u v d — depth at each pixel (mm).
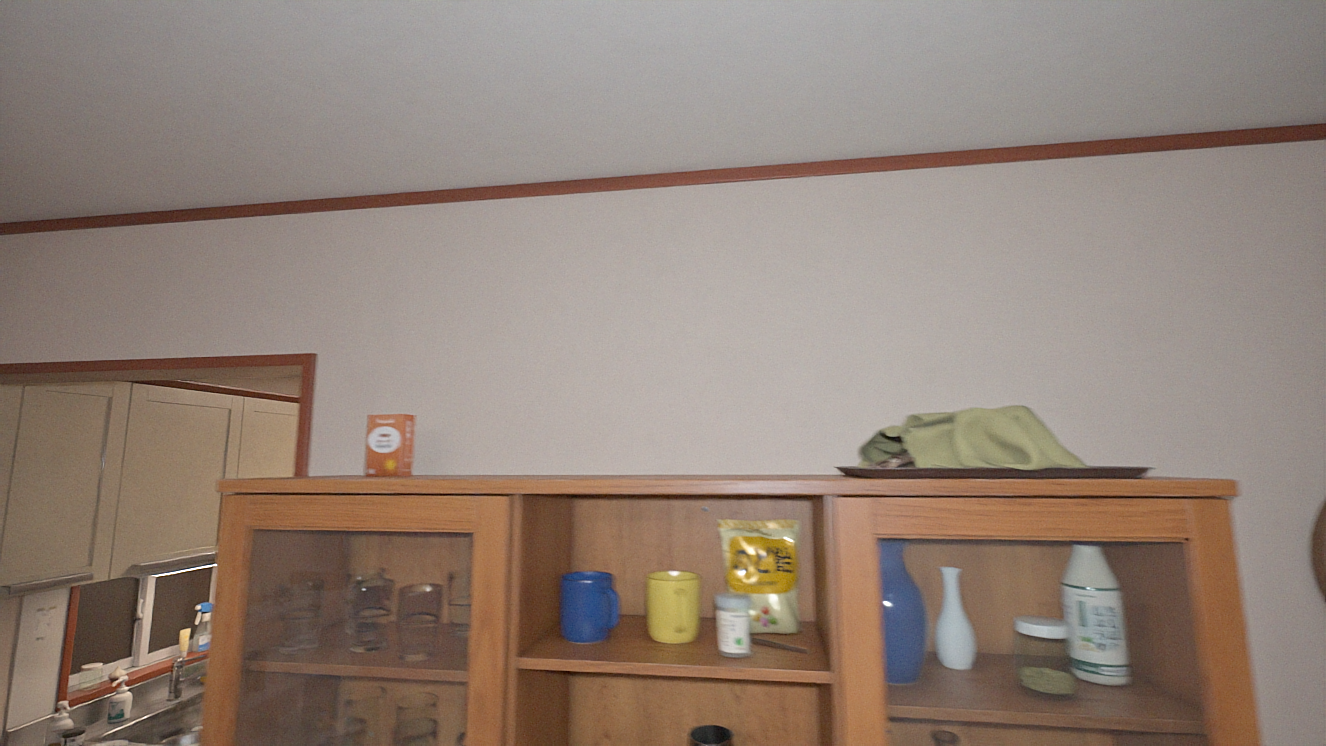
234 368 1269
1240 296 998
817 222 1121
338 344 1235
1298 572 933
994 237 1069
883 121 997
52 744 2136
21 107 947
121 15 754
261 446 2824
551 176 1184
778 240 1127
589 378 1145
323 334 1243
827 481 777
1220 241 1014
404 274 1234
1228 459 968
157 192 1246
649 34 791
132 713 2483
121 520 2188
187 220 1324
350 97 925
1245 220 1012
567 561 1064
